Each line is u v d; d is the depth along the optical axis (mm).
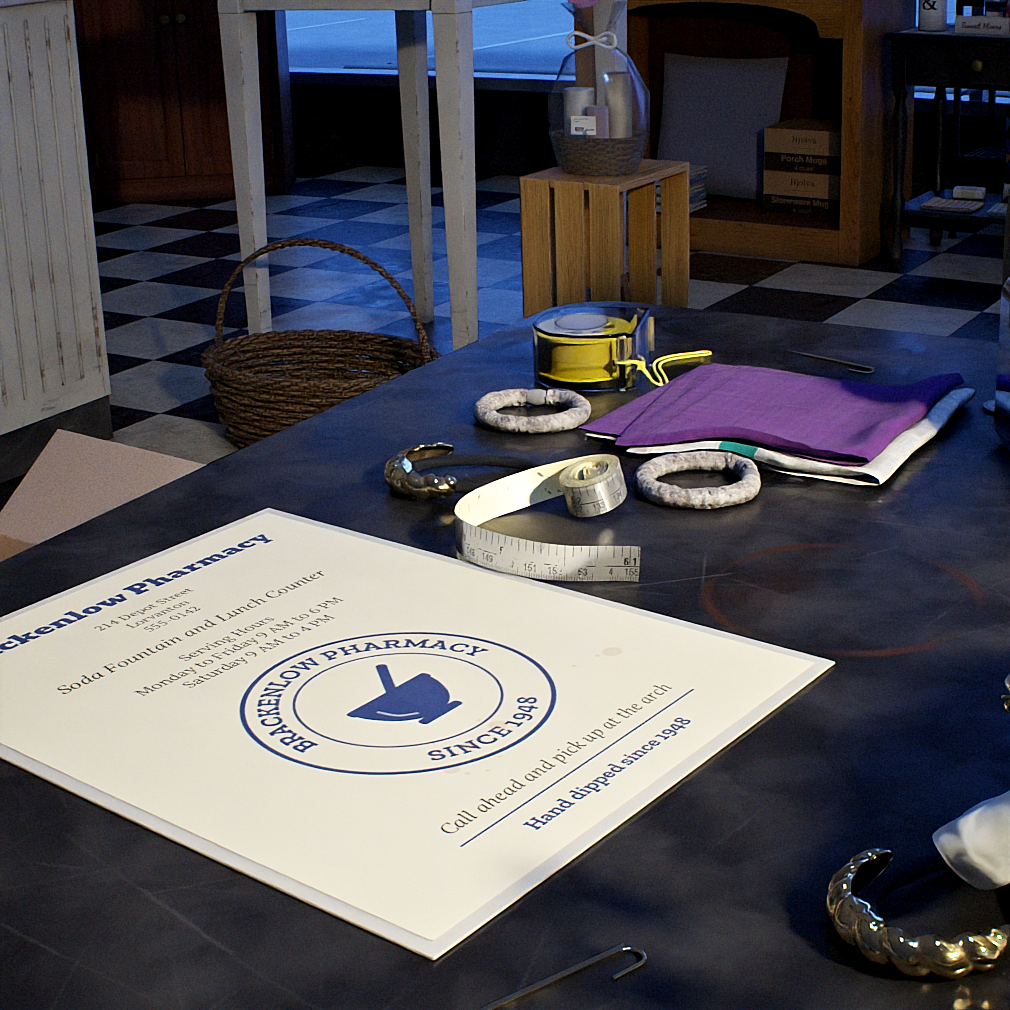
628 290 3493
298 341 3413
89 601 669
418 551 708
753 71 4892
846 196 4505
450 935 449
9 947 451
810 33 4839
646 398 889
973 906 453
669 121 5032
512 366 972
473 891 469
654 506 752
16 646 631
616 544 711
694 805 511
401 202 5660
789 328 1031
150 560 709
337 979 435
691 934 448
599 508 732
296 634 634
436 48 3140
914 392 840
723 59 4973
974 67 4193
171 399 3587
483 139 6130
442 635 629
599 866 481
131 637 636
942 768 524
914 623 626
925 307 4108
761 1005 417
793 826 497
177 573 694
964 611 634
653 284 3527
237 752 549
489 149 6129
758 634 623
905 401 836
